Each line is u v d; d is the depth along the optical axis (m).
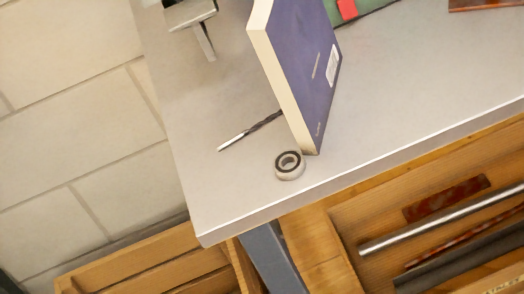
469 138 1.896
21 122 1.695
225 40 1.262
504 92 1.083
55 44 1.601
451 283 1.714
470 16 1.164
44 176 1.797
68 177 1.815
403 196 1.829
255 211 1.087
